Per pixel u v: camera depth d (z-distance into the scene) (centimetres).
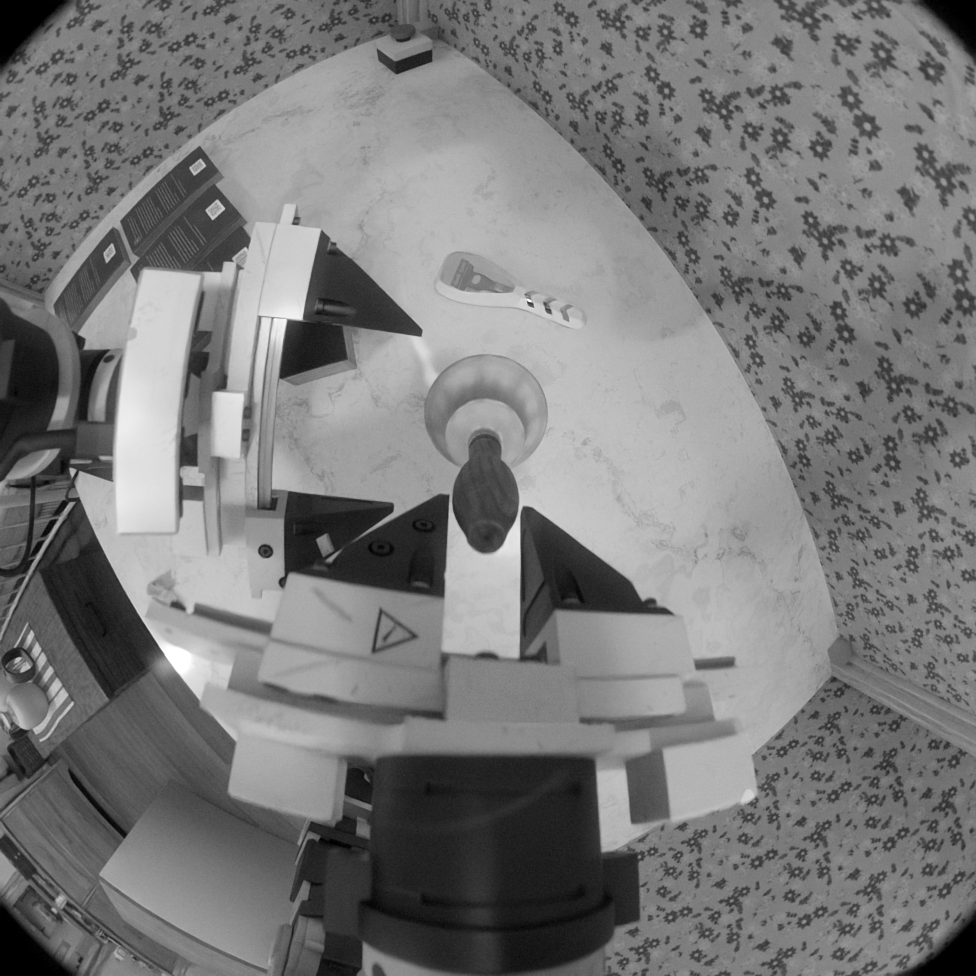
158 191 37.1
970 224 9.1
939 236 12.8
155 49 16.0
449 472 46.2
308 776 8.2
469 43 38.5
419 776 7.0
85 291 36.7
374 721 8.5
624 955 29.5
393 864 5.7
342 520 21.1
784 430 47.1
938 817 15.1
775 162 23.1
